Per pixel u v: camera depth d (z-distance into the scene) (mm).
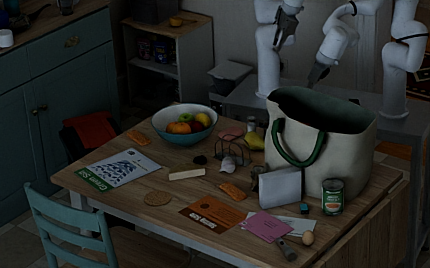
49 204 3252
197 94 5583
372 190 3431
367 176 3414
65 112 4829
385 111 3930
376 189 3436
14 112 4543
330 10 4993
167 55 5618
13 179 4654
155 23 5414
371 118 3393
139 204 3422
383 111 3944
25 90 4554
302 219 3283
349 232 3261
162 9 5418
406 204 3562
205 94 5648
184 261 3614
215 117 3820
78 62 4800
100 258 3655
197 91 5575
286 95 3519
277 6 4046
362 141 3266
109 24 4913
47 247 3451
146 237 3765
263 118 4075
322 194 3291
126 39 5564
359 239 3295
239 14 5389
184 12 5580
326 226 3245
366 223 3308
